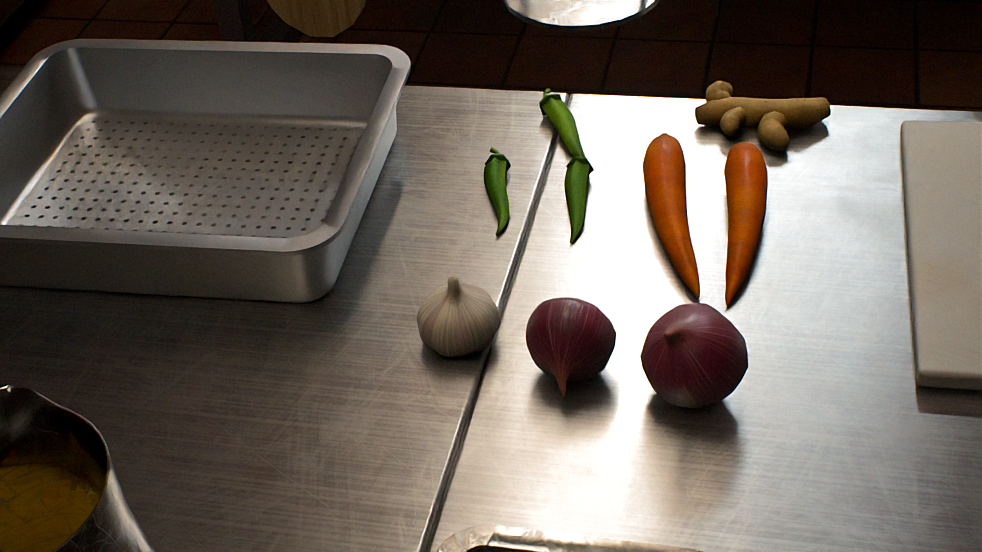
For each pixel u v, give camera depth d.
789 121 1.072
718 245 0.985
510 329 0.937
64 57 1.158
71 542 0.566
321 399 0.902
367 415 0.887
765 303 0.934
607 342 0.867
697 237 0.994
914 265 0.929
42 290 1.015
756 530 0.789
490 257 0.998
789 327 0.914
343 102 1.137
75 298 1.005
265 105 1.153
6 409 0.642
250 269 0.956
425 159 1.099
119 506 0.603
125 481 0.862
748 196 0.983
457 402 0.889
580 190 1.031
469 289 0.911
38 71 1.133
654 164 1.018
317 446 0.870
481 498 0.825
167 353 0.950
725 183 1.040
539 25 0.629
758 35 2.918
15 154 1.101
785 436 0.841
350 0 0.681
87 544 0.575
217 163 1.118
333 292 0.984
